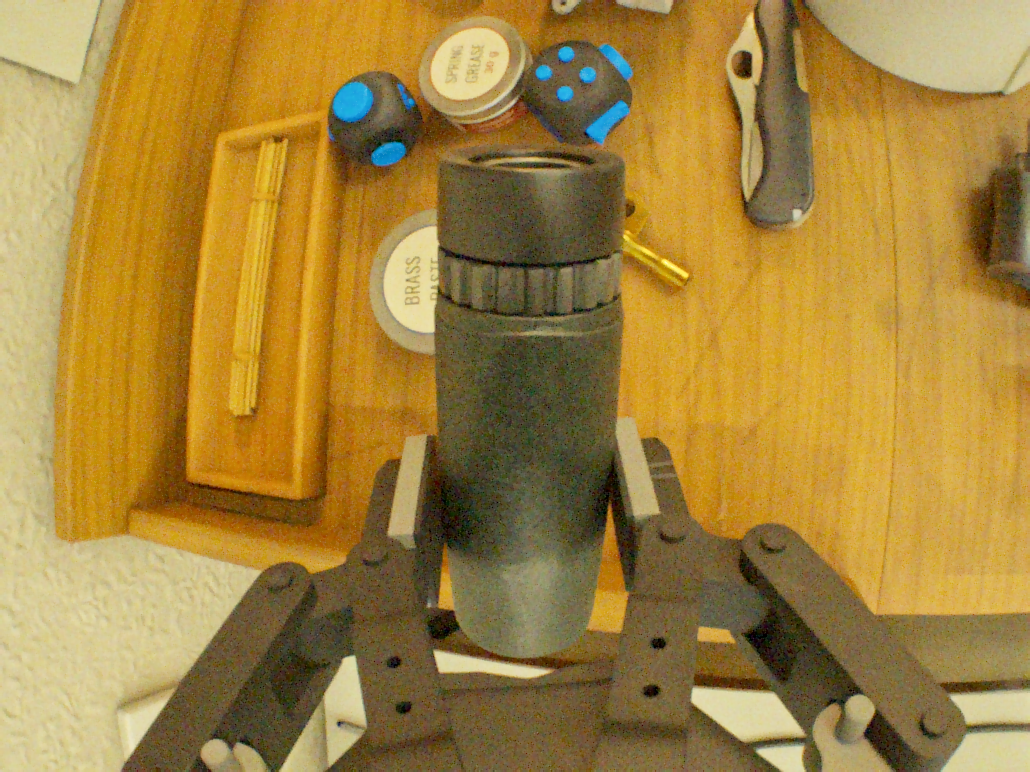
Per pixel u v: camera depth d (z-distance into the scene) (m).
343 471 0.333
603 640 0.651
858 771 0.087
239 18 0.369
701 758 0.088
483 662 0.477
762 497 0.272
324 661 0.129
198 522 0.306
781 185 0.258
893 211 0.258
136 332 0.325
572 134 0.271
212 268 0.347
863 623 0.103
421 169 0.326
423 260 0.294
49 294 0.291
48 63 0.260
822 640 0.102
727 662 0.584
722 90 0.282
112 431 0.311
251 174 0.355
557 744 0.093
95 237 0.292
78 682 0.300
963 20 0.192
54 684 0.284
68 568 0.304
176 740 0.093
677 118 0.288
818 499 0.265
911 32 0.217
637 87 0.294
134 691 0.341
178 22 0.321
